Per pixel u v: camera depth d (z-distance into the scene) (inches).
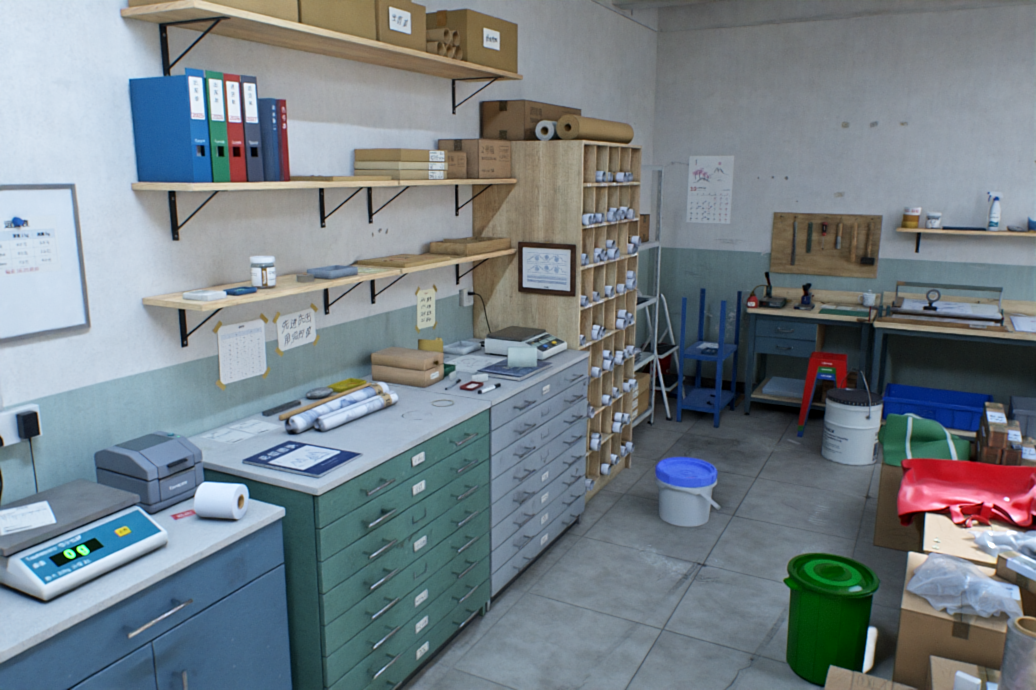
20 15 79.45
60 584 66.98
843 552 148.76
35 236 82.52
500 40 140.11
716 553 148.11
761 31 232.56
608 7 209.16
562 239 151.61
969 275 219.35
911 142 219.97
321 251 121.84
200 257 101.90
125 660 69.96
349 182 110.27
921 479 140.76
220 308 96.48
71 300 86.69
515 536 132.39
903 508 129.38
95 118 87.51
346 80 122.93
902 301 215.00
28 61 80.59
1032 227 206.52
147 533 74.97
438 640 113.38
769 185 239.35
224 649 80.23
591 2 200.65
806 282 239.52
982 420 154.50
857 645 108.08
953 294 222.00
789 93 232.11
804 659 110.29
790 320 221.82
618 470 186.45
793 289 240.80
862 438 191.09
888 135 222.26
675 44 244.56
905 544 148.75
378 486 94.34
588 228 155.90
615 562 144.52
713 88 241.74
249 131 94.14
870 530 157.95
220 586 78.90
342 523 91.34
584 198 155.15
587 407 160.39
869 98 222.77
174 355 99.89
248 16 89.77
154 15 88.08
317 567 89.49
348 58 121.38
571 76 194.64
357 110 125.91
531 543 138.38
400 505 101.42
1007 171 210.88
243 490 83.13
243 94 92.79
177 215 97.83
